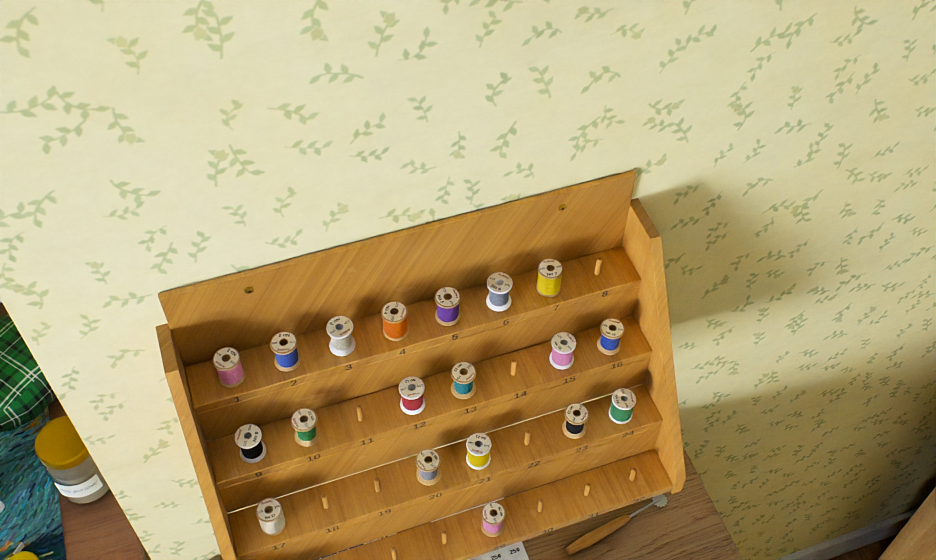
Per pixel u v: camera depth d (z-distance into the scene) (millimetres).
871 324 1451
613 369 1067
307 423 971
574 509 1092
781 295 1292
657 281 1015
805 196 1137
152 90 731
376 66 785
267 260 909
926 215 1266
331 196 876
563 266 1053
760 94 973
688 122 968
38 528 1474
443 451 1061
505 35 807
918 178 1192
